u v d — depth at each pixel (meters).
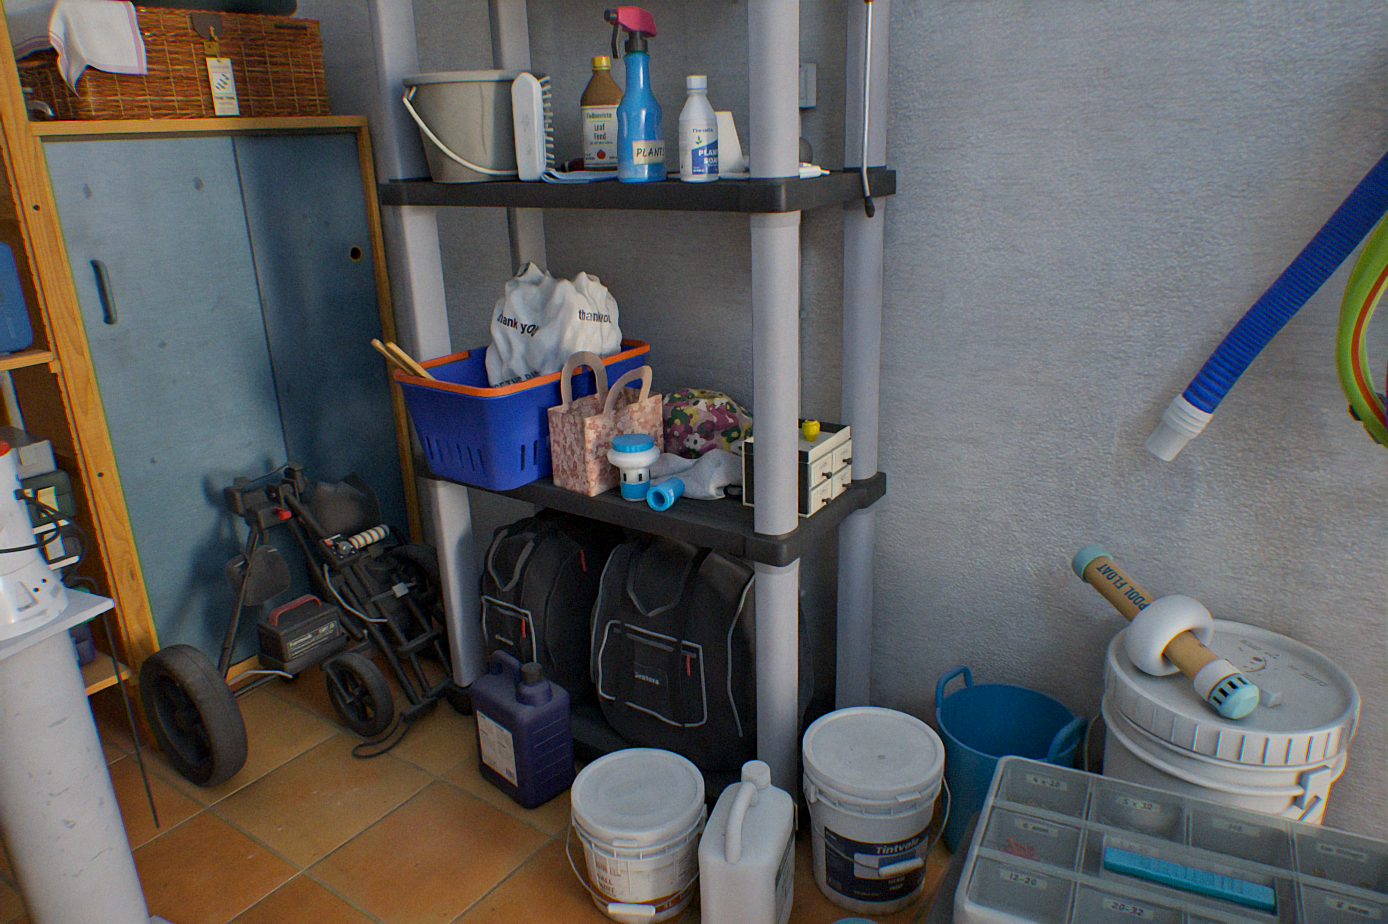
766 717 1.696
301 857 1.806
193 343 2.183
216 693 1.906
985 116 1.602
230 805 1.956
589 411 1.900
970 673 1.807
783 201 1.387
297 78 2.282
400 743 2.140
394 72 1.793
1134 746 1.433
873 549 1.888
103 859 1.287
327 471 2.548
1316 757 1.312
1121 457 1.634
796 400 1.533
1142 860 1.198
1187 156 1.447
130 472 2.115
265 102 2.229
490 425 1.762
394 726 2.203
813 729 1.677
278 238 2.329
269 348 2.336
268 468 2.387
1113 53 1.466
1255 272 1.442
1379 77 1.291
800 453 1.630
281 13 2.247
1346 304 1.260
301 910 1.680
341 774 2.041
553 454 1.829
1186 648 1.403
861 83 1.586
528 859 1.786
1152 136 1.467
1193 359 1.526
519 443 1.812
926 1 1.603
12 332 1.812
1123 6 1.440
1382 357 1.380
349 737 2.168
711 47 1.854
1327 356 1.419
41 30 1.906
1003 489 1.773
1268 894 1.138
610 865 1.585
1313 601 1.523
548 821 1.881
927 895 1.668
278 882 1.745
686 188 1.476
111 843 1.299
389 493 2.726
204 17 2.078
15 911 1.694
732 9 1.809
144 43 1.994
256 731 2.201
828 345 1.890
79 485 2.180
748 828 1.505
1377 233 1.215
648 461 1.721
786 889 1.570
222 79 2.129
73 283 1.954
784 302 1.458
